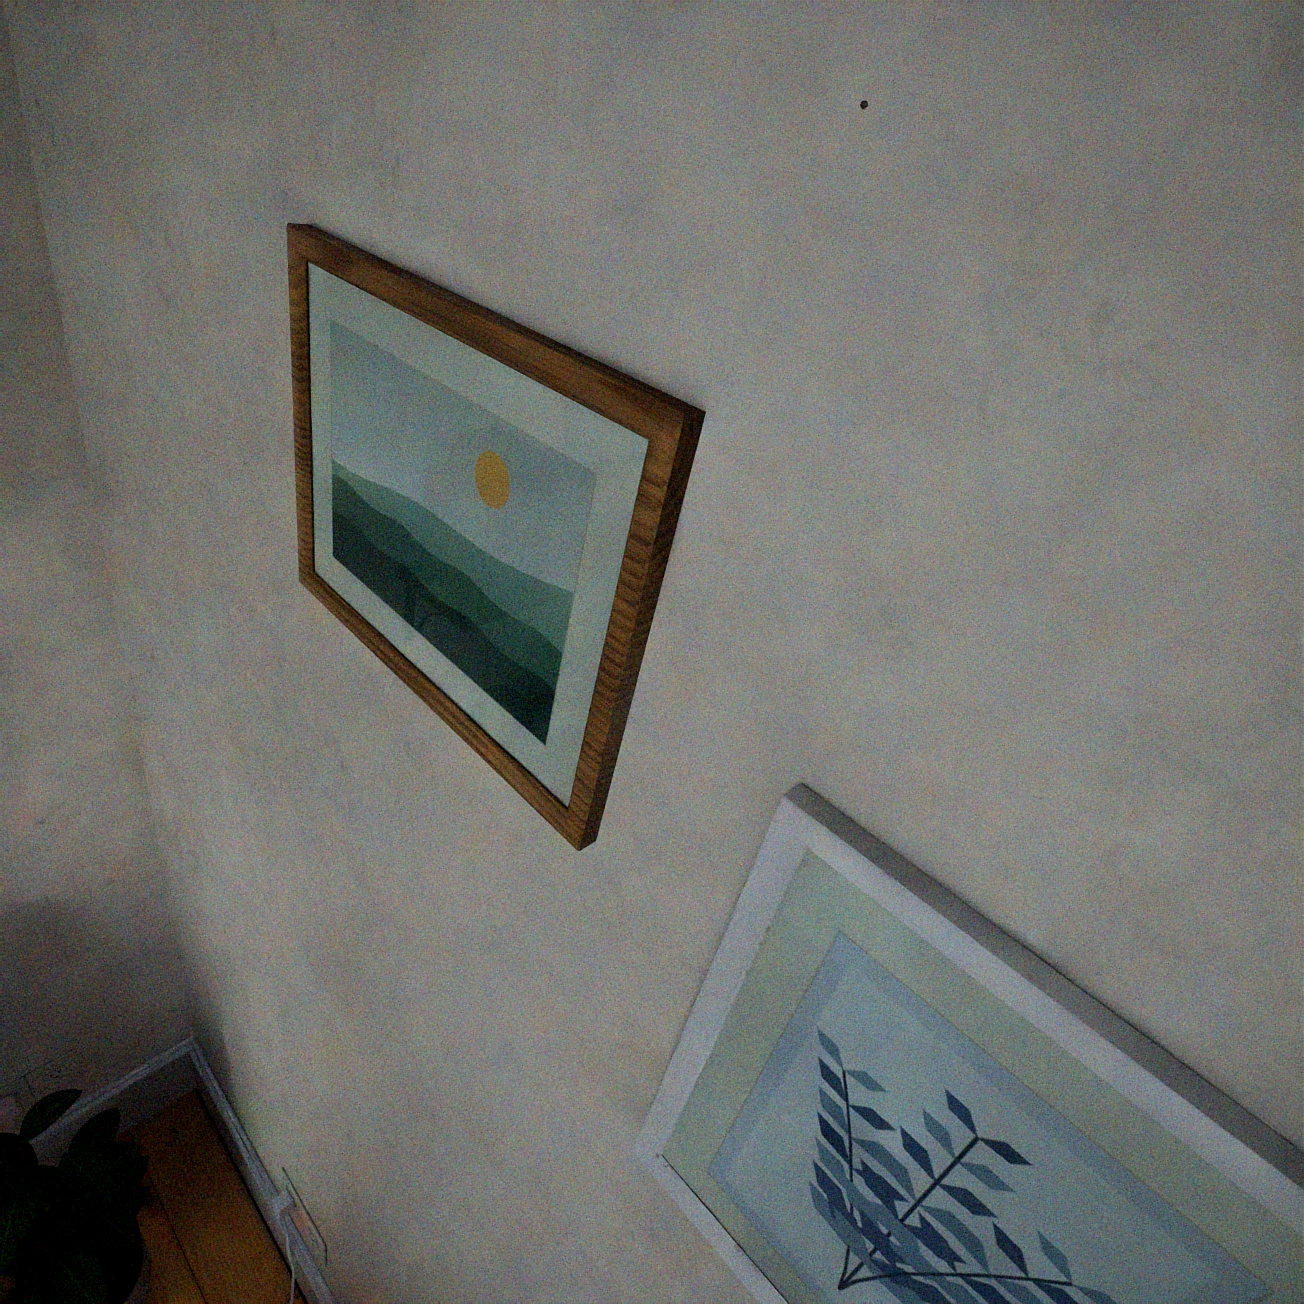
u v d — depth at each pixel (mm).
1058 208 220
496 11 342
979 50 223
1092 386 226
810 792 337
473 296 405
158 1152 1741
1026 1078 292
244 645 804
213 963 1384
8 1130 1532
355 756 681
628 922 462
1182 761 237
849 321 271
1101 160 211
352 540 552
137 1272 1451
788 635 325
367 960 806
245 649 805
